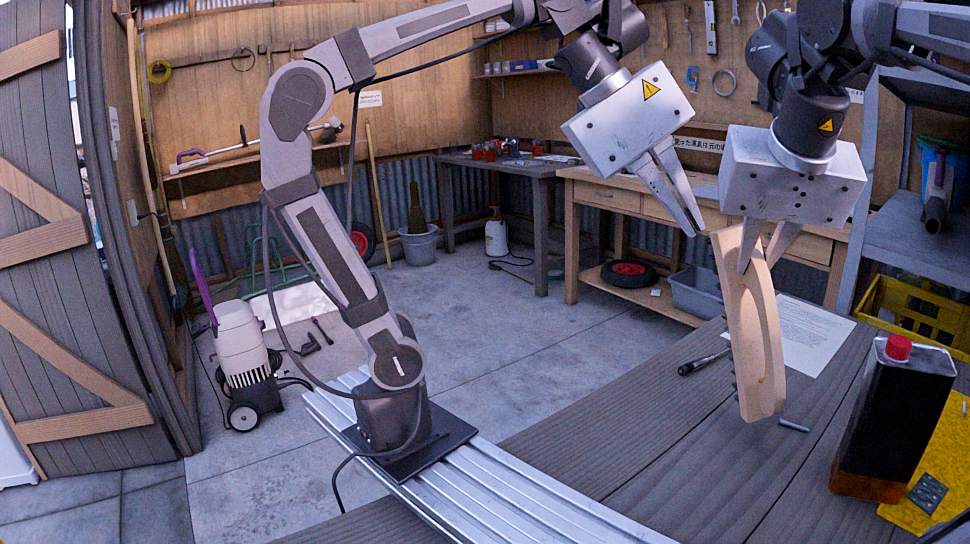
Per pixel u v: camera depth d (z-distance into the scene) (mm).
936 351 338
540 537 401
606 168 470
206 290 1742
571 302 2768
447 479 484
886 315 1223
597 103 453
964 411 438
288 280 2806
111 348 1325
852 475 392
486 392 2019
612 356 2217
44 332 1181
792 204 352
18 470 1200
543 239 2779
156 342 1440
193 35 2371
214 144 2693
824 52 247
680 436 567
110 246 1253
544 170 2627
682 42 2166
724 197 378
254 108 2776
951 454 386
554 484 467
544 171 2594
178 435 1553
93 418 1332
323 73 356
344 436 549
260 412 1822
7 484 1163
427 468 502
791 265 2100
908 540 308
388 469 493
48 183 1065
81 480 1361
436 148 3655
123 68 1521
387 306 458
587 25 453
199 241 2890
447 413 587
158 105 2390
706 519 431
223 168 2777
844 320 791
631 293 2485
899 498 353
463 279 3271
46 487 1268
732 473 488
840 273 1368
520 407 1903
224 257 2960
